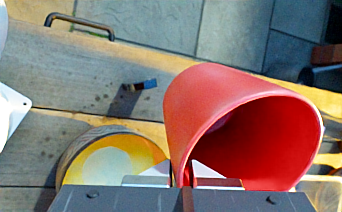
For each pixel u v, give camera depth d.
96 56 0.418
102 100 0.429
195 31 1.435
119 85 0.437
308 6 1.724
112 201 0.145
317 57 1.730
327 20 1.801
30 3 1.127
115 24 1.270
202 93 0.192
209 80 0.203
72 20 0.469
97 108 0.427
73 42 0.403
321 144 0.637
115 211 0.139
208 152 0.266
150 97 0.459
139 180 0.169
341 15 1.848
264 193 0.153
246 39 1.567
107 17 1.253
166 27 1.369
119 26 1.278
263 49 1.622
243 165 0.248
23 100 0.381
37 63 0.387
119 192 0.152
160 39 1.364
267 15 1.607
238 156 0.256
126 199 0.147
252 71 1.615
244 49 1.569
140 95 0.452
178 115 0.200
